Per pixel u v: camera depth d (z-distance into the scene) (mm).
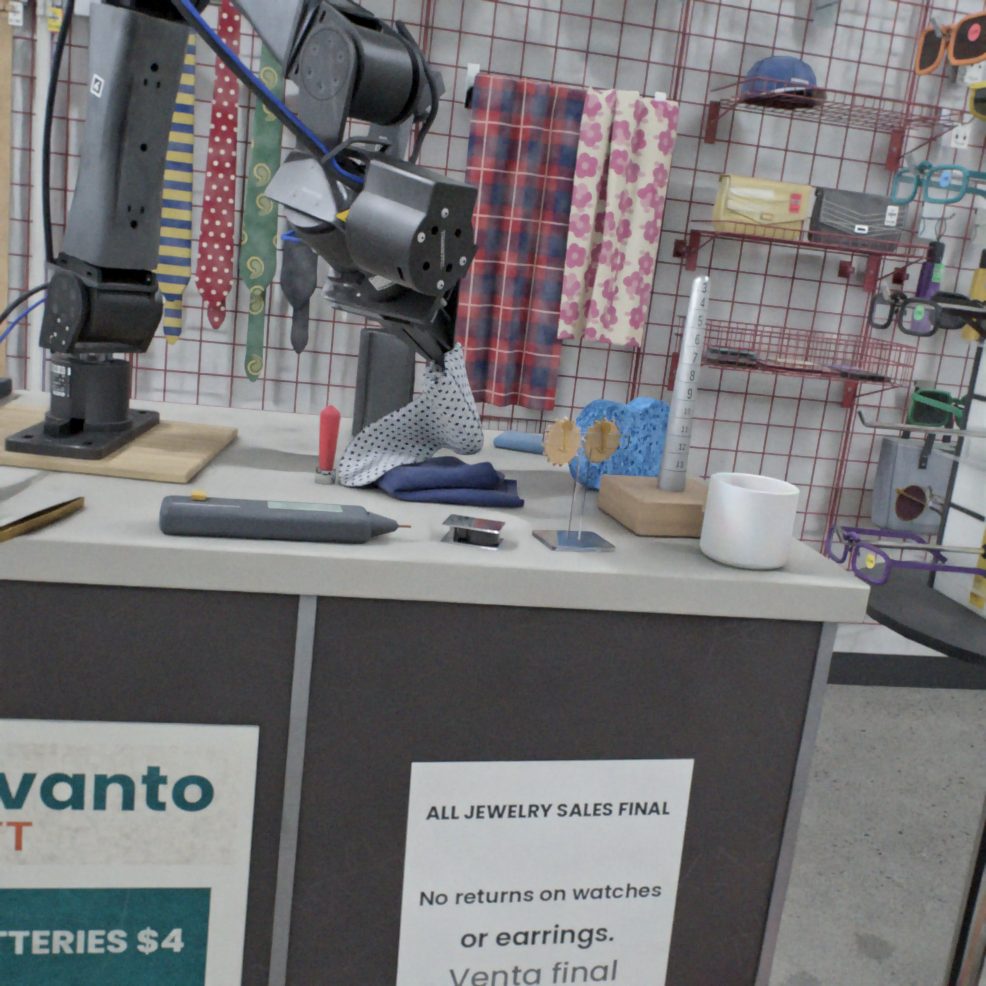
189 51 2366
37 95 2375
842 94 2811
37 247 2446
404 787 806
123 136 863
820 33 2764
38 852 761
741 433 2979
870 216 2707
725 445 2979
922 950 1974
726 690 836
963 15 2821
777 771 862
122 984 796
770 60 2562
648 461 1082
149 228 906
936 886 2192
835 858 2251
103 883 776
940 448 2877
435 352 878
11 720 737
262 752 779
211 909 796
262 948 815
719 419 2920
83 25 2456
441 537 811
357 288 805
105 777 757
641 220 2586
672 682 826
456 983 853
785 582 808
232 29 2370
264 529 747
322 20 716
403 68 722
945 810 2518
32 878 765
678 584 791
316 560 738
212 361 2678
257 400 2720
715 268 2817
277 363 2708
